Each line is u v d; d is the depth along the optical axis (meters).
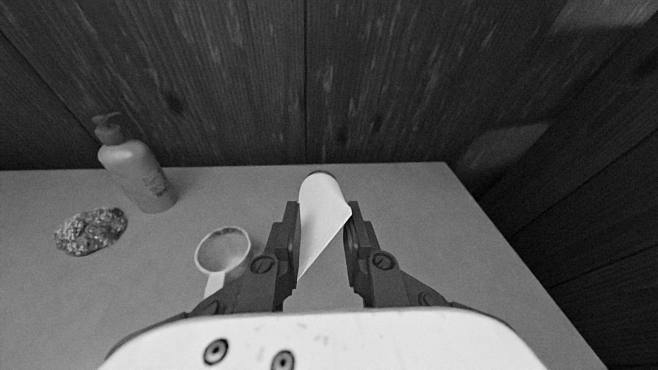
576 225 0.597
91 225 0.433
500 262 0.499
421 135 0.723
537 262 0.699
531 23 0.514
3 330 0.334
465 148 0.793
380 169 0.703
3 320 0.343
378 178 0.670
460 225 0.566
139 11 0.414
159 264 0.426
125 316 0.361
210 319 0.050
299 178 0.637
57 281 0.389
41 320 0.347
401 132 0.703
